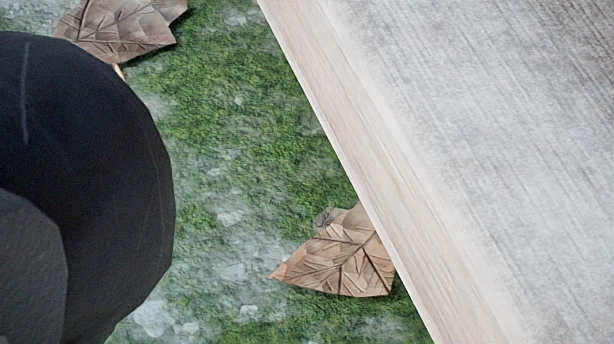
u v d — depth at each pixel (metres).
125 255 0.084
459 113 0.167
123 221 0.083
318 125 0.529
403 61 0.173
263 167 0.514
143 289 0.090
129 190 0.084
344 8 0.180
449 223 0.158
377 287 0.474
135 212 0.085
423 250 0.166
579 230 0.156
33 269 0.072
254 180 0.510
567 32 0.178
